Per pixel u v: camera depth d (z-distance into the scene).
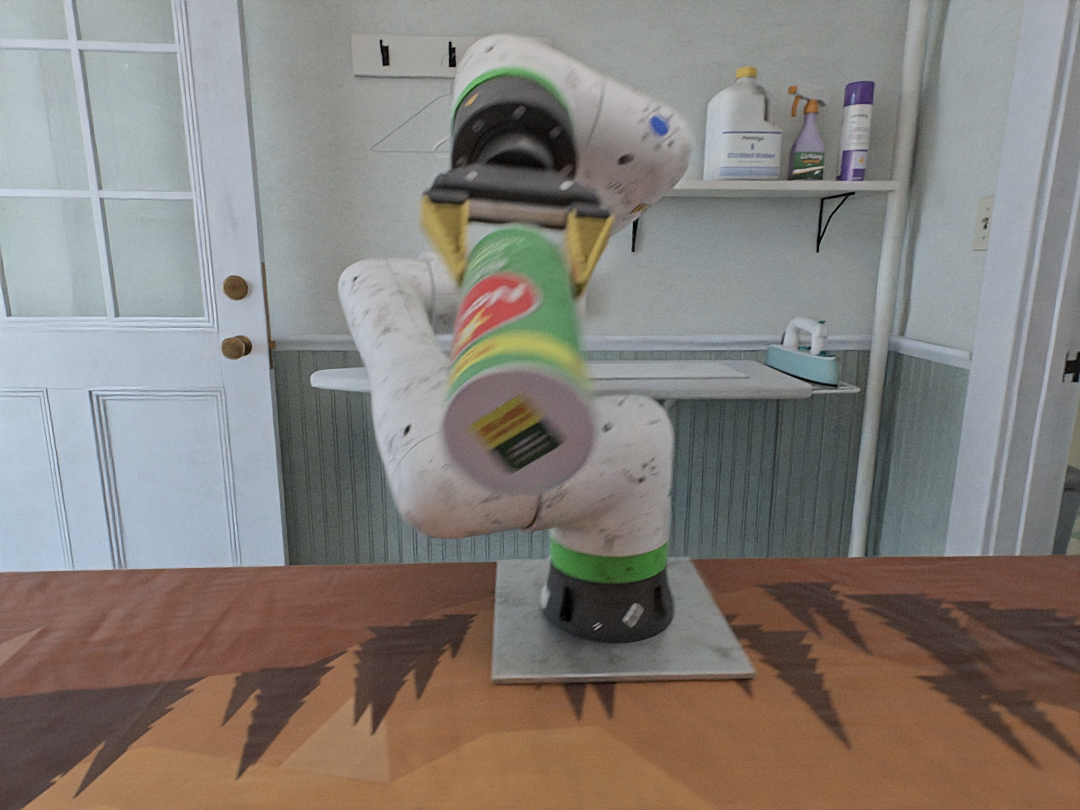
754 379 1.518
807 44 1.687
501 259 0.367
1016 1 1.403
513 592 0.832
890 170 1.759
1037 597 0.850
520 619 0.770
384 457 0.692
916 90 1.645
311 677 0.679
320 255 1.747
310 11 1.628
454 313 0.983
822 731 0.606
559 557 0.748
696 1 1.656
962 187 1.565
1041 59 1.312
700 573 0.905
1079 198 1.307
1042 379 1.392
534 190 0.469
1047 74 1.297
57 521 1.735
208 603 0.823
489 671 0.689
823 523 1.955
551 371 0.267
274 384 1.703
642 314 1.812
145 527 1.753
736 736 0.599
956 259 1.585
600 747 0.584
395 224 1.738
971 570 0.921
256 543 1.761
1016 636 0.762
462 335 0.315
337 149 1.695
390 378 0.741
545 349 0.282
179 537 1.762
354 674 0.684
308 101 1.669
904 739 0.598
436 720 0.617
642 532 0.714
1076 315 1.367
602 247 0.456
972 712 0.634
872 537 1.950
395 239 1.746
